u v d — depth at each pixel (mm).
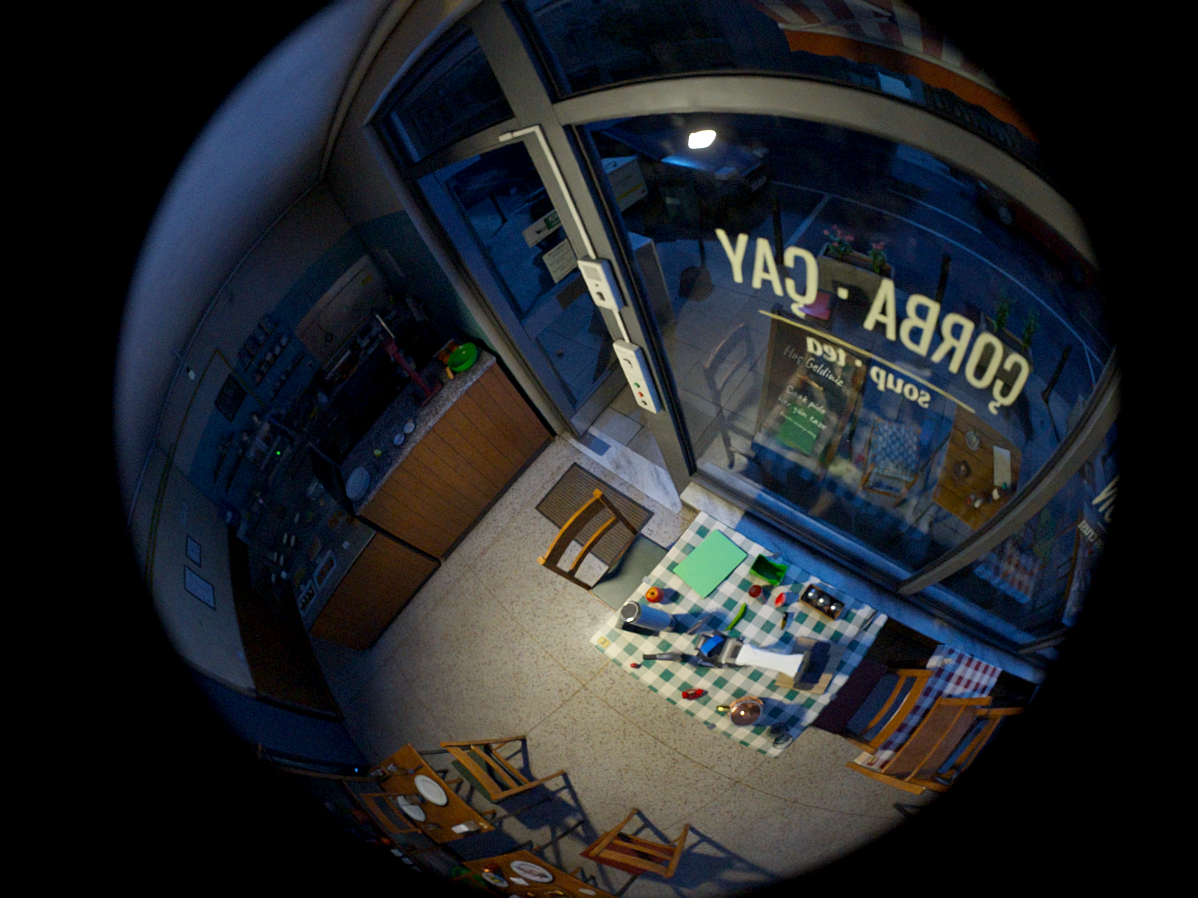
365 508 1847
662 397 1344
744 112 393
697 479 1787
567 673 1839
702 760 1269
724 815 896
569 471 2704
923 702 596
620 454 2670
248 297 2021
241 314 2013
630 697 1662
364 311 3289
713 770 1197
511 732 1607
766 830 668
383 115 890
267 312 2262
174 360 1045
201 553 1296
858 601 1045
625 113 523
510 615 2162
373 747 1441
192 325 1223
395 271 2696
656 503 2379
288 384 2815
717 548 1367
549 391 2433
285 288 2394
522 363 2294
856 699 945
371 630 2071
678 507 2317
